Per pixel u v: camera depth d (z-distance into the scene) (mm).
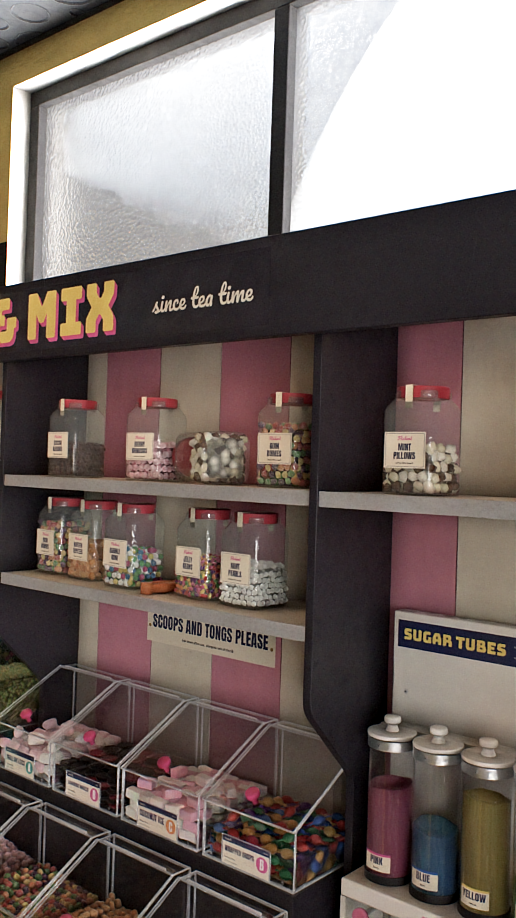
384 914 1518
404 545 1663
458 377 1601
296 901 1497
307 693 1495
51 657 2220
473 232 1294
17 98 2600
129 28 2256
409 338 1671
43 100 2591
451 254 1317
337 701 1550
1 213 2608
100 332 1845
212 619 1649
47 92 2579
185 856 1658
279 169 1993
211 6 2100
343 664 1562
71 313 1911
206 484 1756
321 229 1477
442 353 1624
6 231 2588
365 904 1550
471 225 1297
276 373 1881
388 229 1390
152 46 2286
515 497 1523
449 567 1601
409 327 1672
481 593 1558
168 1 2163
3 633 2112
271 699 1861
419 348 1656
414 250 1358
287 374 1862
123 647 2172
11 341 2055
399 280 1374
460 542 1588
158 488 1757
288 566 1843
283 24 1999
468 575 1576
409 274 1363
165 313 1717
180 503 2058
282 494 1550
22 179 2618
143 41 2286
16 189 2602
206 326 1644
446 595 1603
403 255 1371
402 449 1453
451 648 1553
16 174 2602
